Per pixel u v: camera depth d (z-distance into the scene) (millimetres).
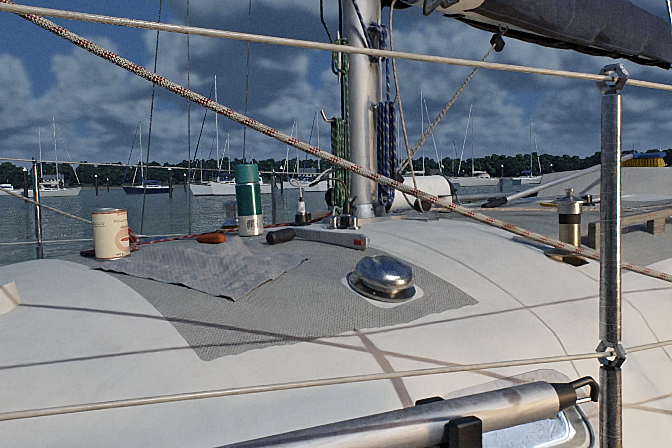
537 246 1587
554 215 2021
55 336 955
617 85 659
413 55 574
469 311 1202
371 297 1178
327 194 1964
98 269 1247
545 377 1124
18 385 853
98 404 487
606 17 2759
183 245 1541
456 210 773
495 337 1147
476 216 780
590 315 1282
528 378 1106
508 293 1293
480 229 1714
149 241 1834
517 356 1128
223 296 1118
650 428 1155
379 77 1888
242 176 1636
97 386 868
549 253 1504
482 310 1214
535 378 1113
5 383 853
